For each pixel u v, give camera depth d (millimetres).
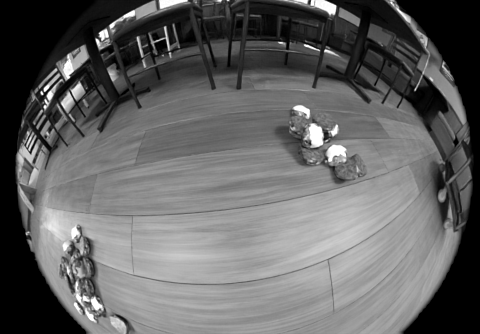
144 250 265
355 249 258
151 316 161
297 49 1292
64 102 448
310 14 279
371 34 1238
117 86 948
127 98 692
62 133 721
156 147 433
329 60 1157
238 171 382
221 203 337
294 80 686
